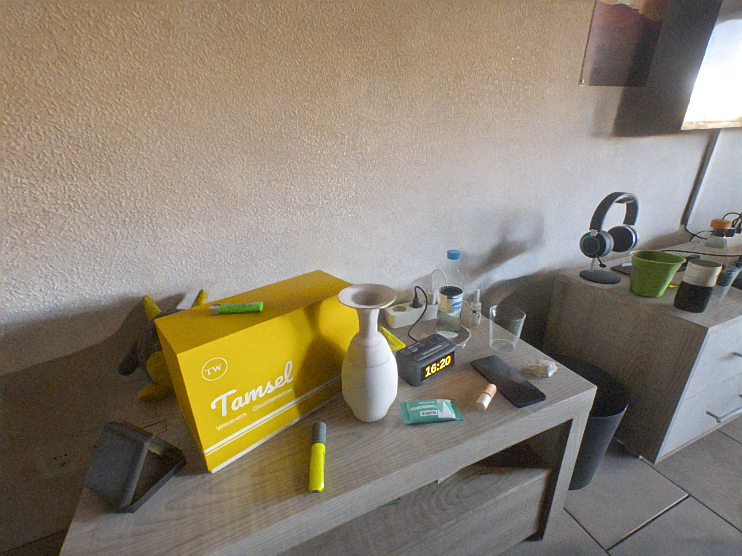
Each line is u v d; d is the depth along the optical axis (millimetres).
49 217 617
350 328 645
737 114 1153
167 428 620
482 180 970
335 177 797
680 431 973
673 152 1270
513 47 867
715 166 1409
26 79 549
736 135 1391
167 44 601
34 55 544
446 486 725
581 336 1110
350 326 643
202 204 706
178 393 550
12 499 757
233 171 708
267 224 772
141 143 632
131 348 693
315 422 621
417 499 701
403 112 810
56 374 707
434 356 701
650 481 990
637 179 1242
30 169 586
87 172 616
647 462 1046
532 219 1101
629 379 997
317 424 596
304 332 573
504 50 860
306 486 508
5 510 759
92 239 652
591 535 863
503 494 711
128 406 675
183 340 473
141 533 456
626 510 917
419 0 741
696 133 1285
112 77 587
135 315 727
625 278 1091
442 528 659
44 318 666
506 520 756
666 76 1120
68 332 689
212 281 766
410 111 816
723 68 1044
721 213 1557
